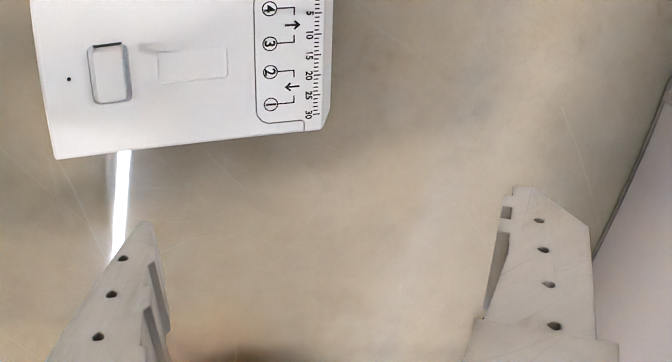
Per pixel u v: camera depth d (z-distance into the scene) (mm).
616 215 232
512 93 189
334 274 207
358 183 190
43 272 174
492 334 62
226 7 123
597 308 237
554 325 77
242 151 173
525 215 104
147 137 133
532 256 92
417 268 217
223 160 173
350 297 215
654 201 212
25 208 161
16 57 139
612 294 230
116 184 166
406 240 208
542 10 176
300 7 128
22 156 153
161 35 122
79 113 125
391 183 194
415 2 164
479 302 237
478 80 183
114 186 167
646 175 217
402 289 220
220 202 179
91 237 173
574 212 227
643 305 213
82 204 166
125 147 132
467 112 188
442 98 183
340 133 179
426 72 177
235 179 177
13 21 134
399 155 189
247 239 189
